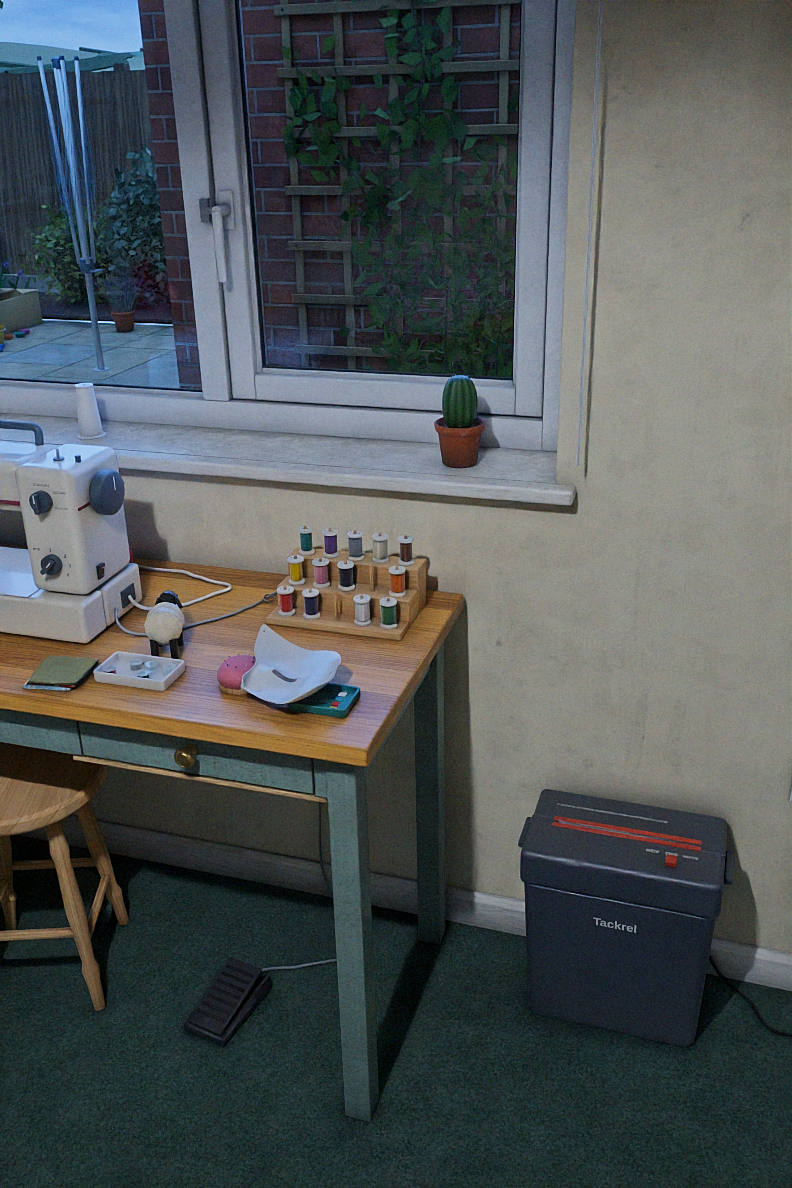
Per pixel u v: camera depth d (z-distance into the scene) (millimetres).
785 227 1527
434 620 1794
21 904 2280
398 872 2213
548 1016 1968
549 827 1877
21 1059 1910
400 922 2201
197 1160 1720
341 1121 1777
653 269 1603
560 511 1796
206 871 2359
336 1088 1836
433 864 2063
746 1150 1715
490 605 1906
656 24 1479
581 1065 1868
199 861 2353
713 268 1577
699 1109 1784
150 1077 1867
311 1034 1943
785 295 1562
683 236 1572
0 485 1700
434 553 1899
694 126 1513
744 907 1990
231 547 2025
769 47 1450
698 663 1828
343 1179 1683
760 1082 1831
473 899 2163
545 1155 1713
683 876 1752
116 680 1613
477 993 2022
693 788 1925
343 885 1589
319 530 1952
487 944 2138
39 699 1588
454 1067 1870
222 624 1799
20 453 1725
